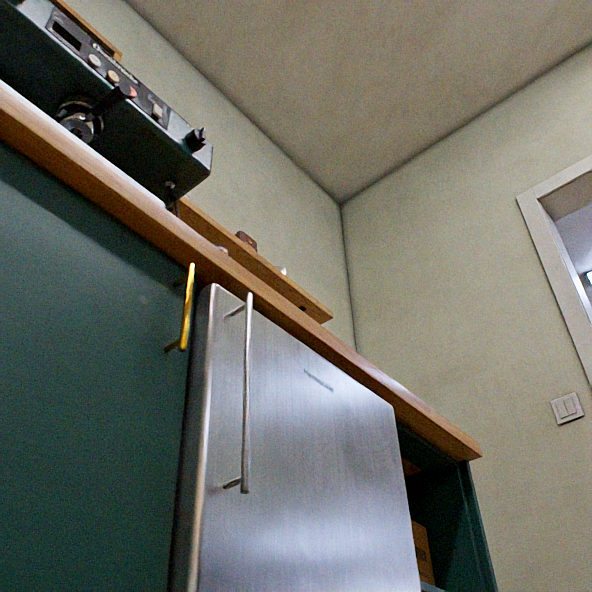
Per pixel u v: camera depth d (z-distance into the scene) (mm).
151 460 825
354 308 2948
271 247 2615
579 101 2657
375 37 2730
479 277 2545
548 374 2138
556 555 1841
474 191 2806
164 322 967
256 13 2637
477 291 2516
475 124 3025
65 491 707
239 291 1133
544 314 2263
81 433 759
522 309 2335
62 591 653
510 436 2118
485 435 2181
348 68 2836
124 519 752
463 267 2627
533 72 2876
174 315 993
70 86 1241
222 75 2844
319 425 1103
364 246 3125
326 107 2983
